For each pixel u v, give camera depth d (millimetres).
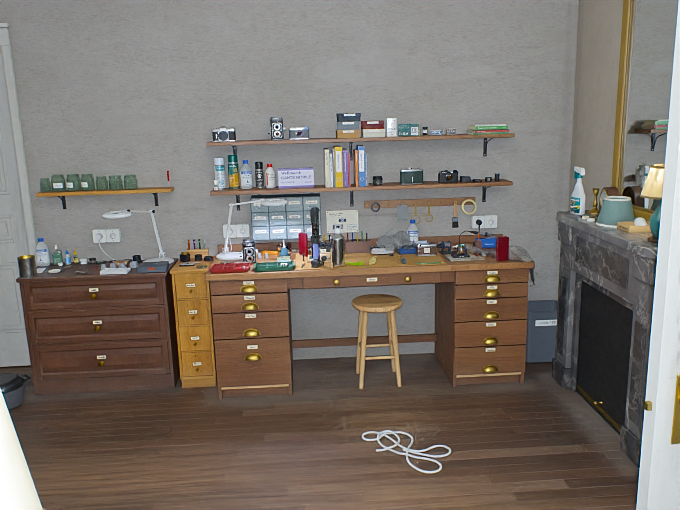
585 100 4010
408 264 3745
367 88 4076
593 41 3871
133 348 3955
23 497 504
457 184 4044
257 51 3985
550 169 4265
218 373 3795
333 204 4222
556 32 4076
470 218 4302
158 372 3991
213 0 3905
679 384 1433
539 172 4264
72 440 3412
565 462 3078
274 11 3941
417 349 4480
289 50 3996
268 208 4050
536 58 4103
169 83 3993
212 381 4029
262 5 3929
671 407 1448
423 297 4401
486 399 3759
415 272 3713
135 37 3922
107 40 3916
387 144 4160
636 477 2939
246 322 3739
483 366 3895
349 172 4019
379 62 4046
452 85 4106
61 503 2858
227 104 4042
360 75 4056
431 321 4442
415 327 4444
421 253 3940
